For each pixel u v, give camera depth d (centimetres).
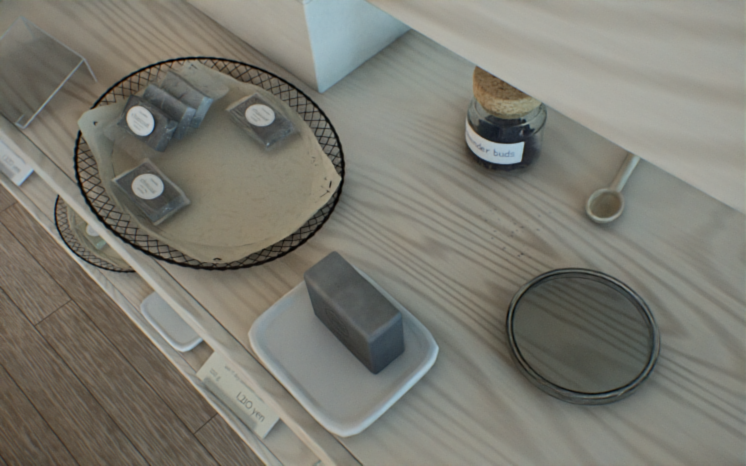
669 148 8.1
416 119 61.2
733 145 7.5
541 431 44.9
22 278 191.2
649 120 8.1
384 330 42.7
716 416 44.8
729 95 7.1
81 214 60.2
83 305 185.0
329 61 61.8
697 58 7.1
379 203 56.1
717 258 51.3
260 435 87.4
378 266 52.7
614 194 54.2
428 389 46.9
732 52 6.8
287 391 47.5
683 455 43.6
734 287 49.8
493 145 54.0
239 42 68.6
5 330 182.3
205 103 60.6
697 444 43.9
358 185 57.4
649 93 7.8
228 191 57.6
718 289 49.8
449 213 55.1
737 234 52.3
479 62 9.6
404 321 48.6
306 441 47.4
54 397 170.8
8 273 192.4
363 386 46.1
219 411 91.0
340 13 59.4
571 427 44.9
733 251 51.5
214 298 52.1
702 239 52.2
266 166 58.8
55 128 63.3
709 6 6.7
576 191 55.5
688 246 52.0
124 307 100.4
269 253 53.0
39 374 174.5
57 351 177.8
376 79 64.4
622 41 7.6
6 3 74.0
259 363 48.8
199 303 52.0
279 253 54.0
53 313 184.2
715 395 45.6
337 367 47.0
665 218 53.5
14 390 172.6
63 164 60.8
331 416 45.0
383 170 58.1
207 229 55.4
